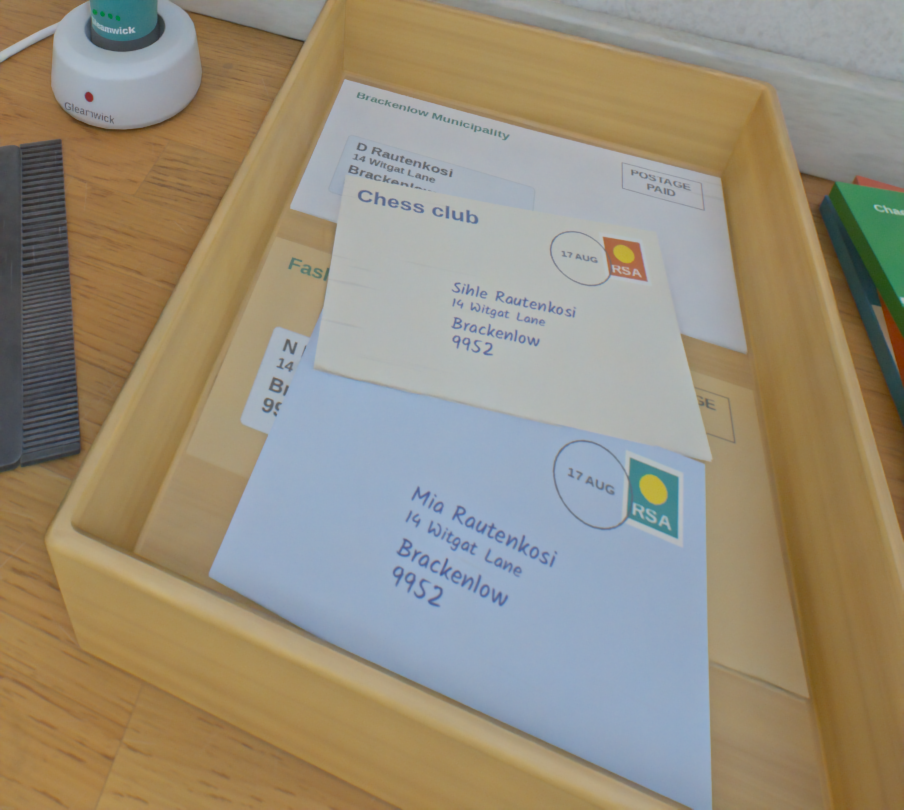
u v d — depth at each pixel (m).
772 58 0.462
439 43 0.489
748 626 0.277
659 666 0.265
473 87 0.492
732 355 0.366
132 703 0.259
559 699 0.257
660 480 0.314
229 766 0.248
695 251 0.412
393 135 0.470
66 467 0.318
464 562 0.287
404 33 0.494
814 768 0.249
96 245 0.406
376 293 0.376
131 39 0.475
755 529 0.304
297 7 0.545
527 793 0.207
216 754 0.250
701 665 0.266
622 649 0.269
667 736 0.251
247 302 0.374
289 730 0.241
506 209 0.425
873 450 0.273
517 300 0.378
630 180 0.450
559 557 0.290
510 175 0.449
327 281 0.384
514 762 0.203
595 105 0.471
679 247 0.414
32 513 0.303
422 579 0.282
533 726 0.251
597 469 0.316
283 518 0.296
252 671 0.229
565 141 0.474
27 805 0.239
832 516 0.278
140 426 0.278
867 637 0.245
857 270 0.409
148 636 0.243
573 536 0.296
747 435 0.334
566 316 0.372
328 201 0.425
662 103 0.457
